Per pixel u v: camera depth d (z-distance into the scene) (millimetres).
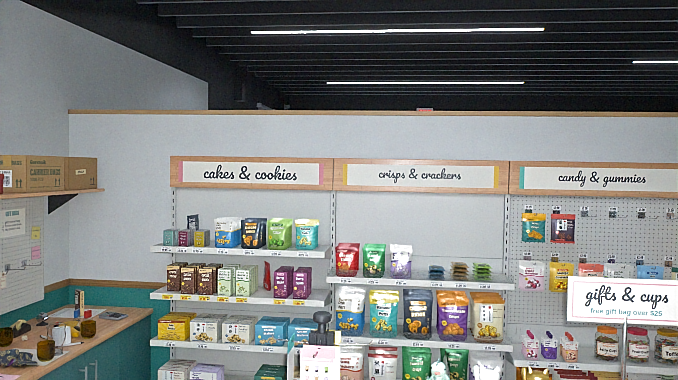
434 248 3391
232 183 3492
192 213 3566
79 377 2843
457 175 3326
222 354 3572
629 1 4511
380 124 3467
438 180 3340
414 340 3109
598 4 4540
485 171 3306
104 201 3699
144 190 3663
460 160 3322
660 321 1462
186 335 3318
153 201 3658
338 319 3192
